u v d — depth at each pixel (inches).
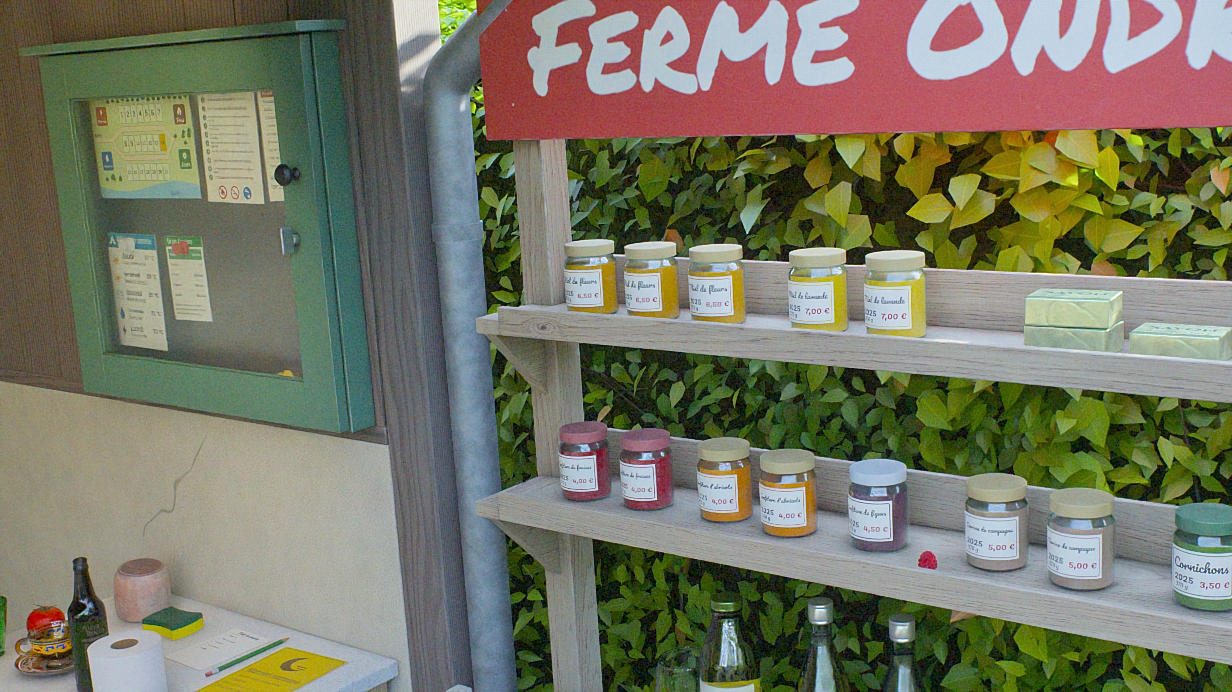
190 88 92.67
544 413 85.33
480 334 87.69
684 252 91.06
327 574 98.43
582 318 76.00
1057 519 64.21
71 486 116.73
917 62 65.72
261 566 102.91
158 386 101.26
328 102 87.28
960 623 85.13
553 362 84.11
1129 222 80.46
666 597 97.12
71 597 120.11
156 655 90.04
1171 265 79.97
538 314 77.85
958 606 64.18
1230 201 78.59
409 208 86.77
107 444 112.25
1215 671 76.99
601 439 80.18
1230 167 76.59
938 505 72.34
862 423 88.17
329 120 87.44
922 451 82.46
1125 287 64.48
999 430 81.29
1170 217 75.36
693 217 95.71
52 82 102.10
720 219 95.21
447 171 85.37
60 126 102.54
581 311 78.48
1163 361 57.72
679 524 73.45
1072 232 78.36
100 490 114.15
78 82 100.16
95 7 102.32
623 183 97.86
